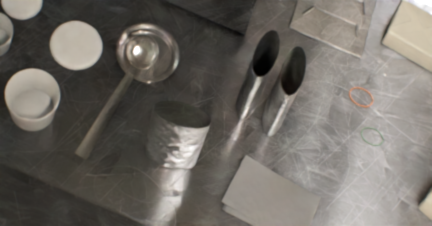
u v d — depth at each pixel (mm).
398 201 1577
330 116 1632
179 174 1516
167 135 1423
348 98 1659
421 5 1801
